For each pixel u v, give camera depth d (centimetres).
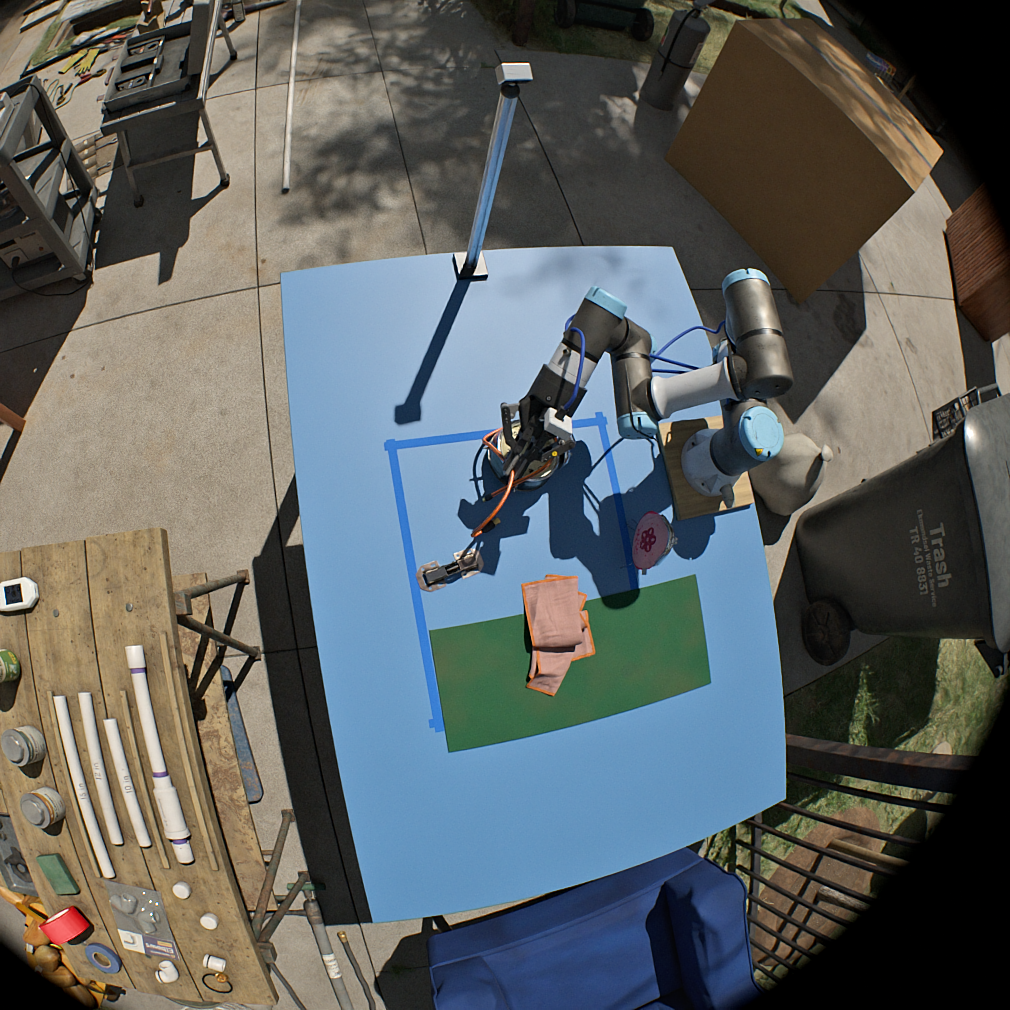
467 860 82.7
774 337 64.3
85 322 189.9
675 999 92.6
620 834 84.4
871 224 149.0
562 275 113.2
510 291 111.4
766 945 130.4
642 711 91.1
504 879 81.7
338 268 110.9
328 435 101.7
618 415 81.6
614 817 85.4
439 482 100.5
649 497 101.6
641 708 91.2
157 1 170.6
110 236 200.8
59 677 88.2
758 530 100.9
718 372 70.3
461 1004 82.0
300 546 173.0
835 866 142.8
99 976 67.8
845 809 151.8
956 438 94.1
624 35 261.2
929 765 69.1
